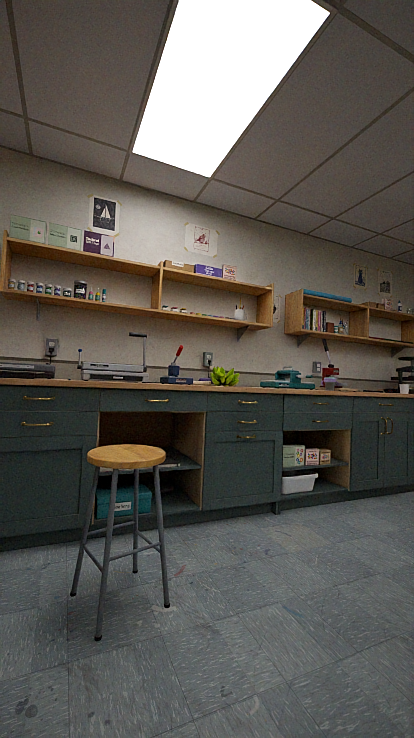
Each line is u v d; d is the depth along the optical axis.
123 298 2.478
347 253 3.452
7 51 1.525
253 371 2.938
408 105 1.717
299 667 1.032
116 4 1.313
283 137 1.978
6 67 1.605
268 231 3.042
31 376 1.634
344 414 2.493
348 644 1.134
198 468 2.013
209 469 2.019
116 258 2.230
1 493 1.574
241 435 2.118
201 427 2.059
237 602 1.325
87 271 2.376
